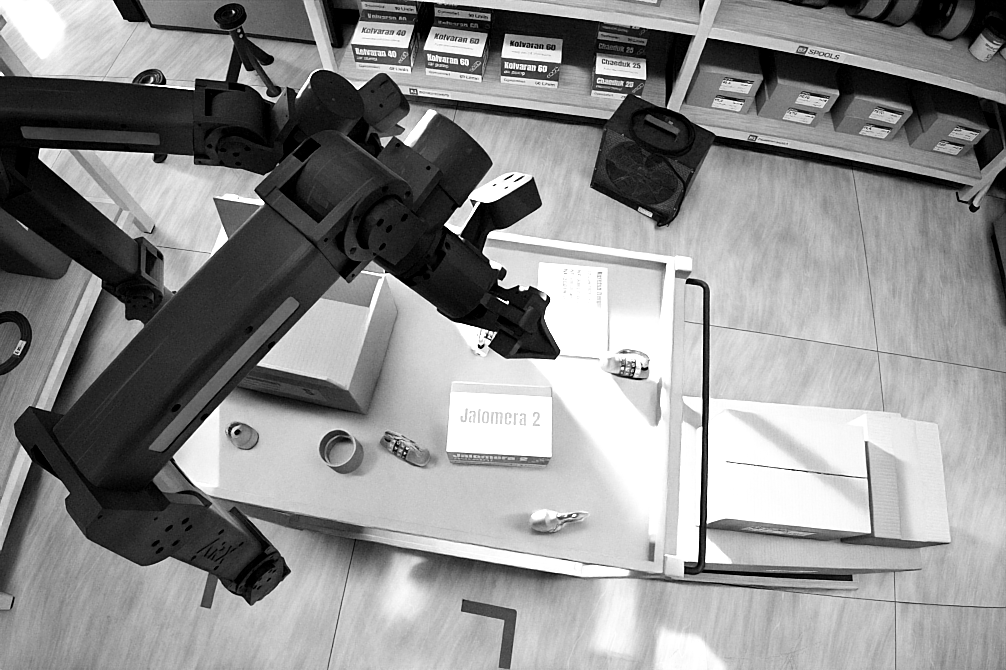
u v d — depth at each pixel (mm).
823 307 1789
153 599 1434
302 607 1439
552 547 690
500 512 730
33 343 1544
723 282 1820
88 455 302
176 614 1422
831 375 1699
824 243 1884
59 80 473
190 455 753
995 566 1470
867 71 1813
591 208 1926
